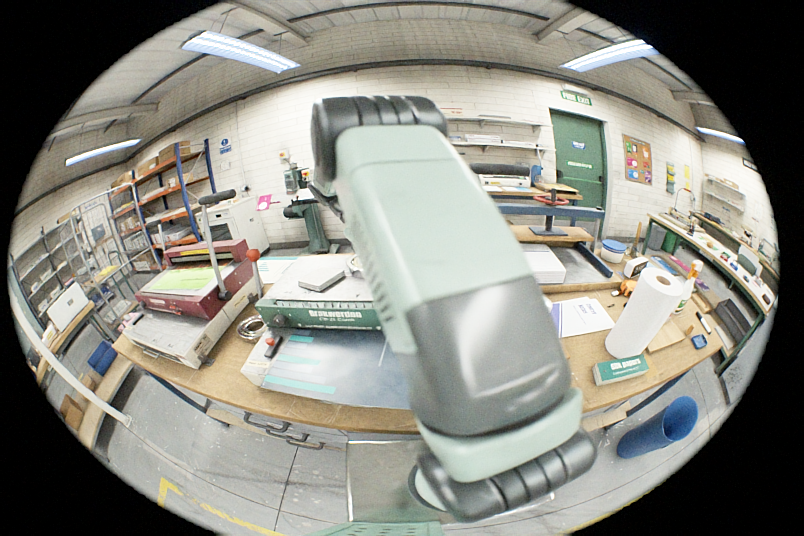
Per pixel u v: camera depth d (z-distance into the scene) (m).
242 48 0.730
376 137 0.150
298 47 1.528
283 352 0.476
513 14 0.661
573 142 2.244
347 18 1.093
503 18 0.838
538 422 0.093
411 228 0.127
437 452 0.108
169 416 0.882
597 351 0.452
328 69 1.738
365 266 0.165
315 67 1.817
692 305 0.457
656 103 1.148
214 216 2.491
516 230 0.836
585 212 0.725
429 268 0.121
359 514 0.130
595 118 1.855
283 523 0.287
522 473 0.086
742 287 0.422
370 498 0.166
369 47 1.608
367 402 0.359
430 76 1.878
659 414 0.414
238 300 0.712
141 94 1.169
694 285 1.280
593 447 0.087
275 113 2.237
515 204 0.771
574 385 0.384
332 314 0.505
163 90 1.531
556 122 2.127
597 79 1.344
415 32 1.386
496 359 0.108
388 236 0.126
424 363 0.112
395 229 0.126
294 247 3.333
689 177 1.747
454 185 0.143
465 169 0.151
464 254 0.126
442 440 0.102
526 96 1.868
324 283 0.559
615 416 0.620
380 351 0.472
